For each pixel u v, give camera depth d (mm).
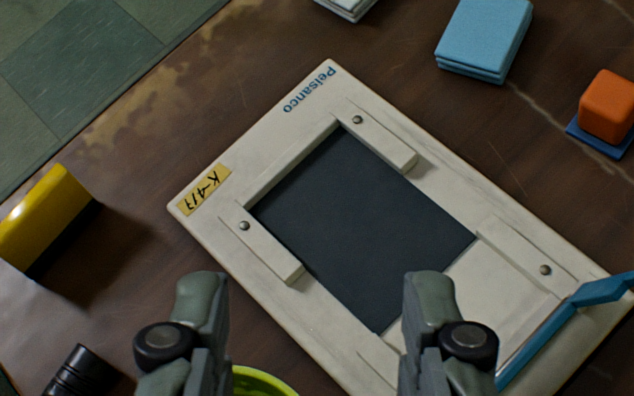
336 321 448
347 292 452
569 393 414
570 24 514
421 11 543
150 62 1787
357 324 445
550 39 512
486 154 486
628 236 445
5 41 1917
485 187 465
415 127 492
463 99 506
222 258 479
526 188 471
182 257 497
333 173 488
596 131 463
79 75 1815
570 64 501
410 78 521
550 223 458
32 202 477
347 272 458
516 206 456
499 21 507
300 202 483
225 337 223
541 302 429
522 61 509
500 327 427
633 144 469
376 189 477
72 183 492
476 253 448
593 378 415
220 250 482
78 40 1864
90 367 451
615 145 464
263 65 550
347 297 451
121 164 538
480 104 502
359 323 445
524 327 415
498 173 479
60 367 458
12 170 1735
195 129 538
